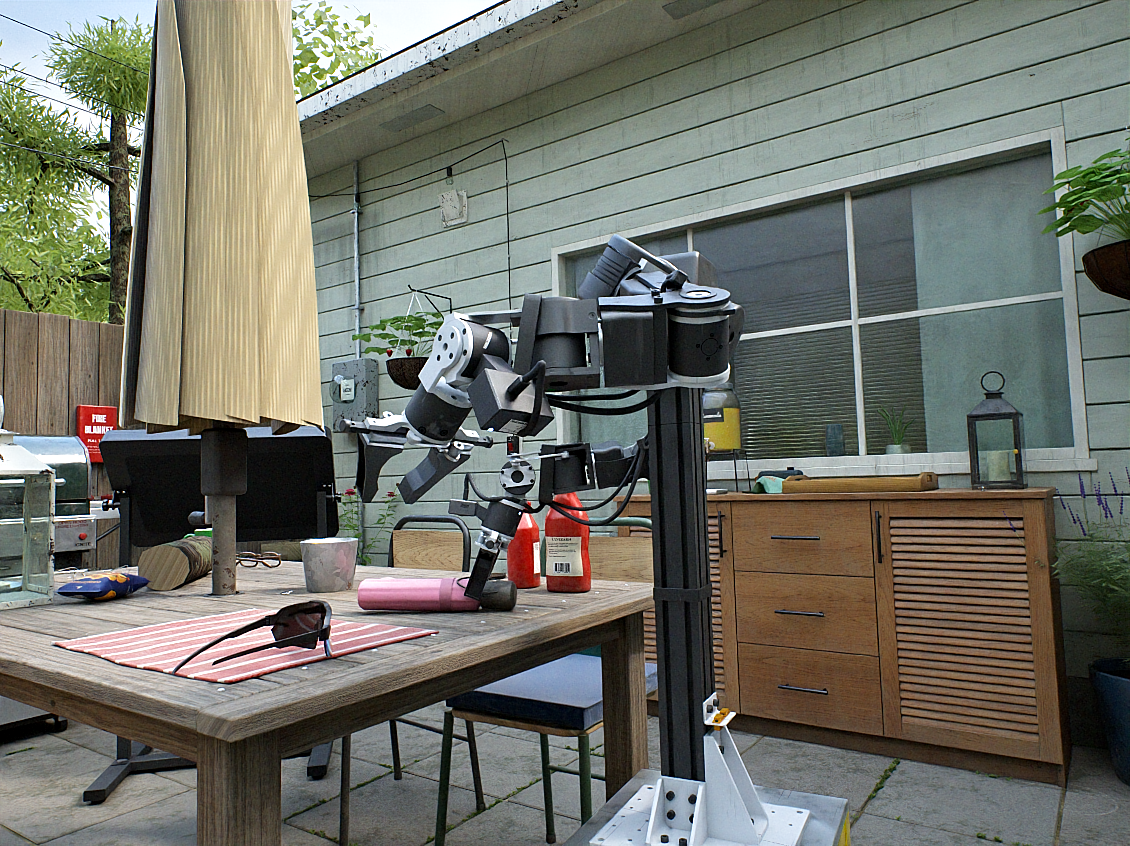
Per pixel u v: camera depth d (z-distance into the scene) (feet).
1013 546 7.683
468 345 2.321
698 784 3.252
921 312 9.738
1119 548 7.963
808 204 10.777
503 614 3.867
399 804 7.492
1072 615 8.574
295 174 4.980
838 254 18.338
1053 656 7.422
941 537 8.053
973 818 6.815
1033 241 9.361
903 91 9.813
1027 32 9.048
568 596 4.395
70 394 12.788
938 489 8.818
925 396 9.995
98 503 10.466
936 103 9.584
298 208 4.961
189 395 4.483
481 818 7.124
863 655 8.424
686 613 3.361
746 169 10.987
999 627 7.707
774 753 8.523
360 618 3.881
